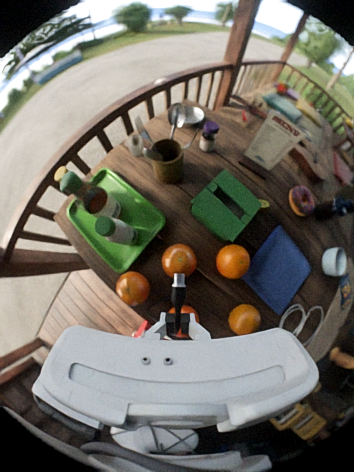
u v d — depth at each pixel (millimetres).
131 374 60
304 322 347
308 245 389
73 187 181
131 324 993
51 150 1208
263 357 70
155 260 362
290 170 430
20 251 393
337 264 361
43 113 1357
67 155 353
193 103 459
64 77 1658
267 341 85
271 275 353
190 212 385
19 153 1202
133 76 1495
